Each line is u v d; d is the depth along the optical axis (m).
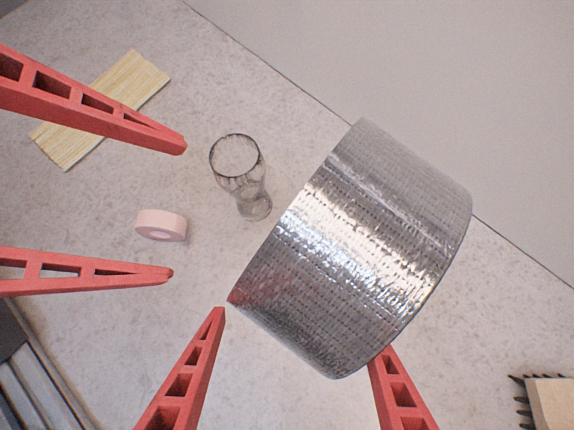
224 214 0.548
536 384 0.383
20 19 0.747
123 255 0.536
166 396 0.100
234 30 0.654
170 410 0.098
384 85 0.461
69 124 0.110
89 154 0.608
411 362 0.453
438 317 0.470
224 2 0.609
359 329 0.108
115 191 0.577
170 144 0.121
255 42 0.628
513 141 0.375
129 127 0.112
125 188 0.578
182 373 0.109
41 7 0.756
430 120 0.444
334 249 0.105
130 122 0.113
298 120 0.601
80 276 0.093
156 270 0.105
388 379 0.109
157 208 0.560
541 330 0.455
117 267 0.099
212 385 0.461
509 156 0.393
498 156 0.405
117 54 0.689
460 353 0.452
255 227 0.536
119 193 0.575
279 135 0.593
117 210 0.564
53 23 0.735
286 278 0.110
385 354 0.119
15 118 0.650
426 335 0.463
